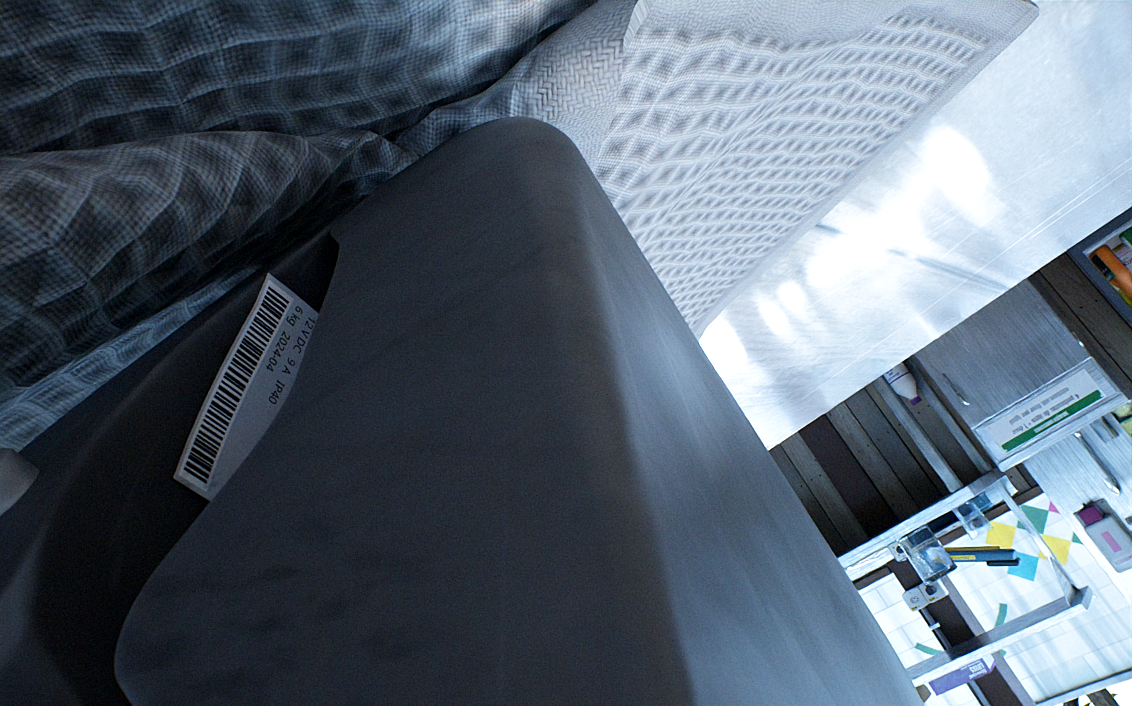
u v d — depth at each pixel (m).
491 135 0.062
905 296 0.413
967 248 0.389
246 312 0.074
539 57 0.097
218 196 0.080
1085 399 2.546
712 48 0.122
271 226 0.091
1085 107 0.293
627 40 0.094
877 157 0.233
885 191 0.267
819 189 0.232
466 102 0.103
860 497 3.401
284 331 0.077
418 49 0.093
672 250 0.218
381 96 0.097
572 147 0.056
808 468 3.540
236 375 0.072
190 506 0.064
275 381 0.075
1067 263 2.951
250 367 0.073
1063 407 2.582
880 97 0.201
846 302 0.366
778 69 0.138
